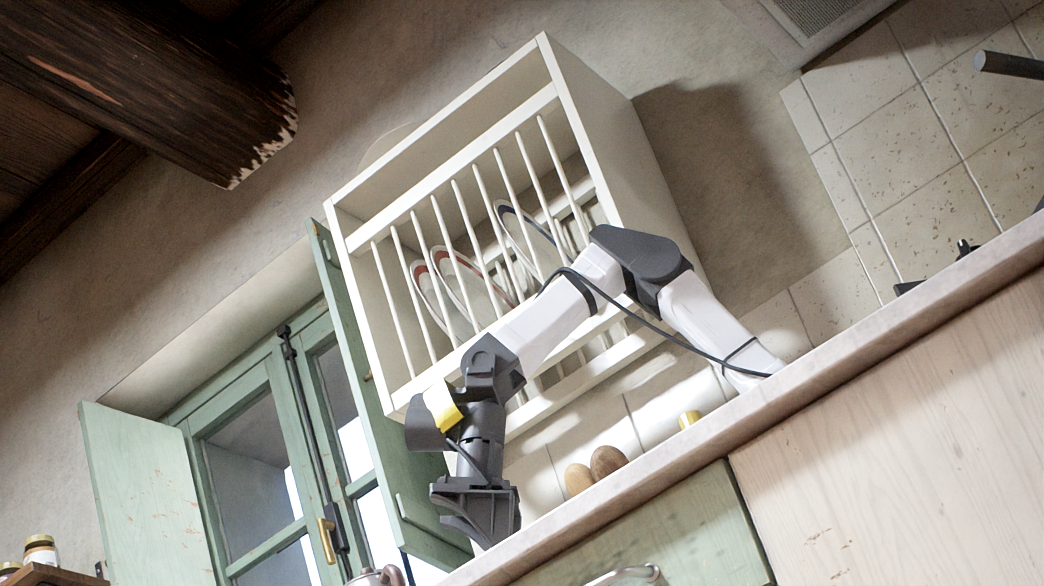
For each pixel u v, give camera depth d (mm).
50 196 3212
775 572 1553
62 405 3257
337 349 3271
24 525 3255
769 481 1577
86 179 3171
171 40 2734
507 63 2356
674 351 2377
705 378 2325
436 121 2420
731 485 1602
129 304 3190
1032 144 2085
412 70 2839
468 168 2379
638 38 2540
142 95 2788
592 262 1996
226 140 2948
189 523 3096
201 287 3065
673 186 2441
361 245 2472
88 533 3125
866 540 1502
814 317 2236
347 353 2629
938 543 1457
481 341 1979
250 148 2986
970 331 1479
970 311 1483
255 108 2909
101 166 3150
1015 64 1573
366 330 2419
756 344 1914
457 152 2490
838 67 2291
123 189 3284
